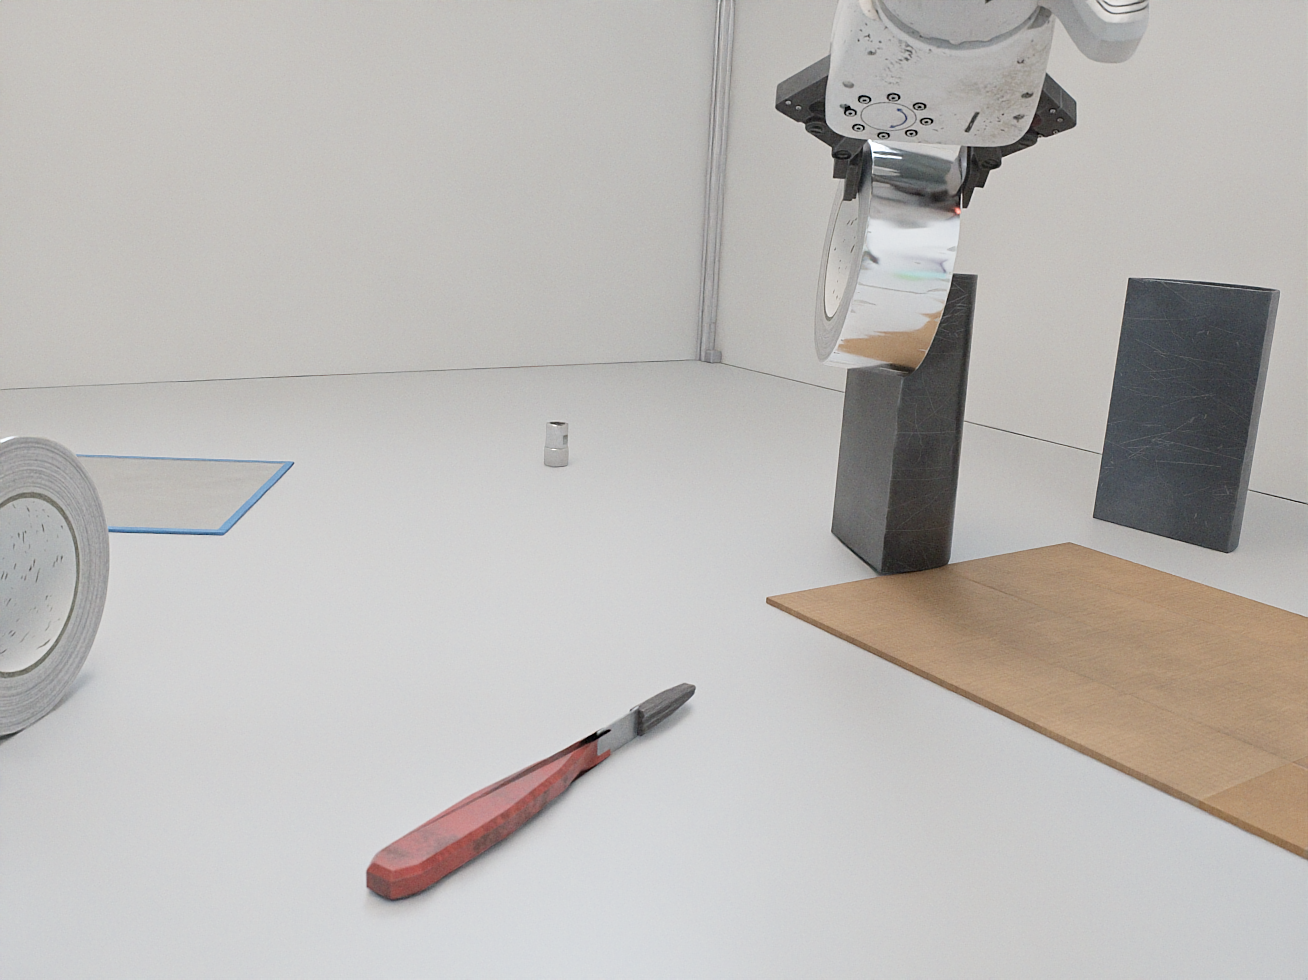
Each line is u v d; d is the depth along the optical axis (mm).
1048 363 1344
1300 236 1099
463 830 455
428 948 404
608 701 607
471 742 555
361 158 1504
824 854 475
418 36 1509
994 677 653
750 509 993
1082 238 1293
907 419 803
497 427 1269
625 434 1268
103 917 409
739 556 862
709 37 1744
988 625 734
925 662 670
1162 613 773
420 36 1510
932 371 803
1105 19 481
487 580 782
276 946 400
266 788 503
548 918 424
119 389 1373
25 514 559
